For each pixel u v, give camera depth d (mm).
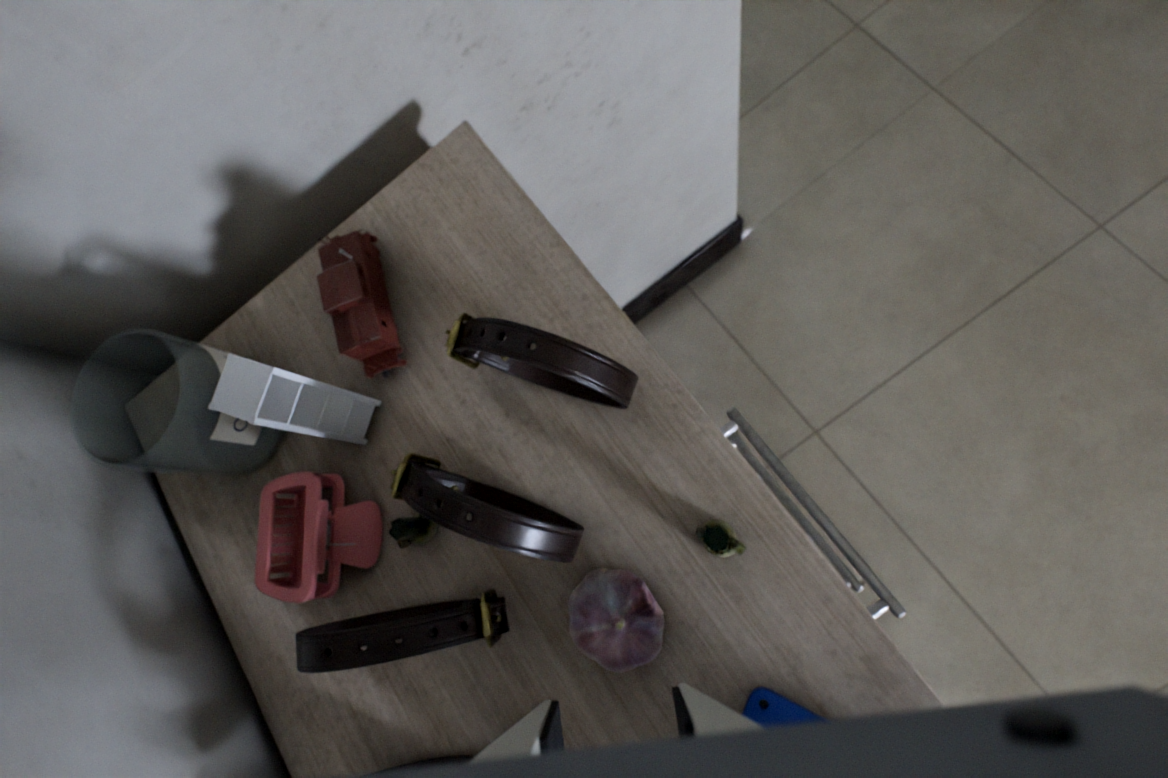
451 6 472
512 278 450
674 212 984
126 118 402
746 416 1184
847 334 1165
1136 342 1045
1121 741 61
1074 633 992
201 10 377
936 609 1046
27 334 486
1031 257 1110
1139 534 995
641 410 407
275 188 512
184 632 441
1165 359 1030
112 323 525
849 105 1246
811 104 1267
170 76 397
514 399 432
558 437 419
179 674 416
